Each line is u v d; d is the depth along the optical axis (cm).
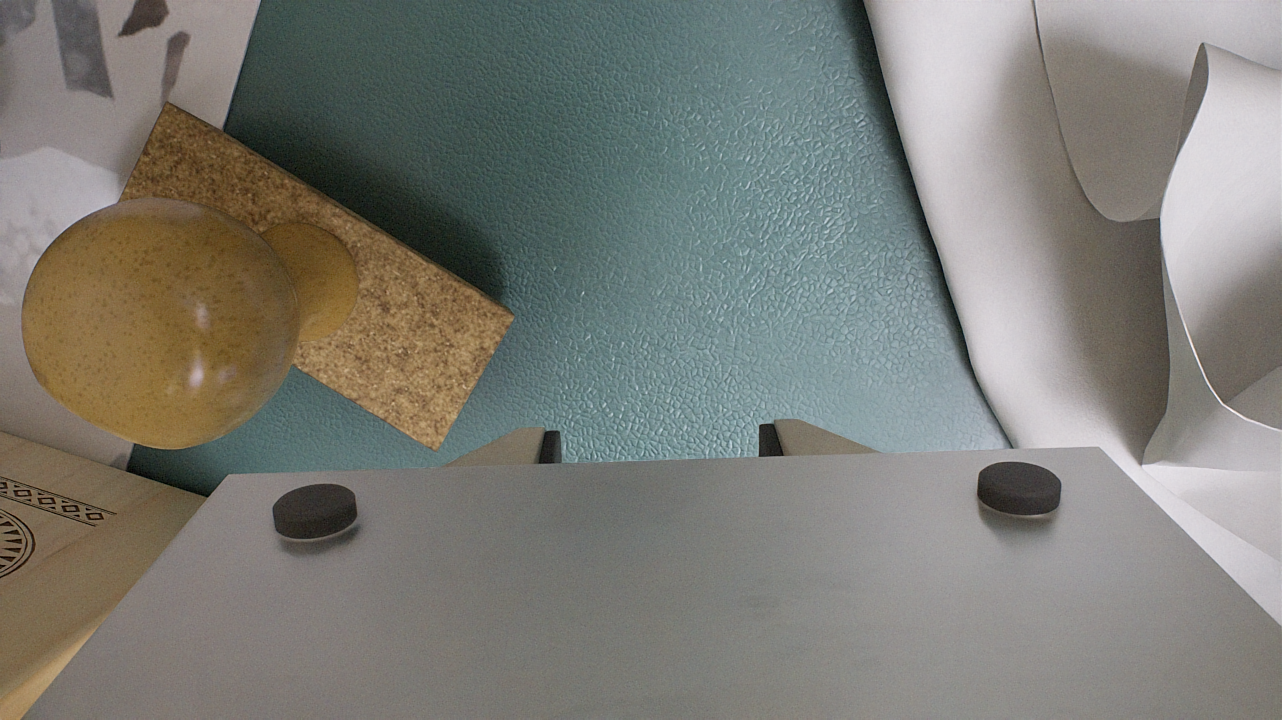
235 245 14.8
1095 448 9.0
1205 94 15.4
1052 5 19.5
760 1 21.0
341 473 8.9
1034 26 19.6
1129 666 6.1
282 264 16.1
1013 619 6.6
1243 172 16.4
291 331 15.6
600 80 21.5
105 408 14.4
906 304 22.0
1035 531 7.7
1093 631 6.5
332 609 7.0
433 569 7.4
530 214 22.1
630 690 6.1
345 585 7.2
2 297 23.2
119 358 14.2
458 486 8.6
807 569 7.3
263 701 6.1
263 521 8.2
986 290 20.6
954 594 6.9
